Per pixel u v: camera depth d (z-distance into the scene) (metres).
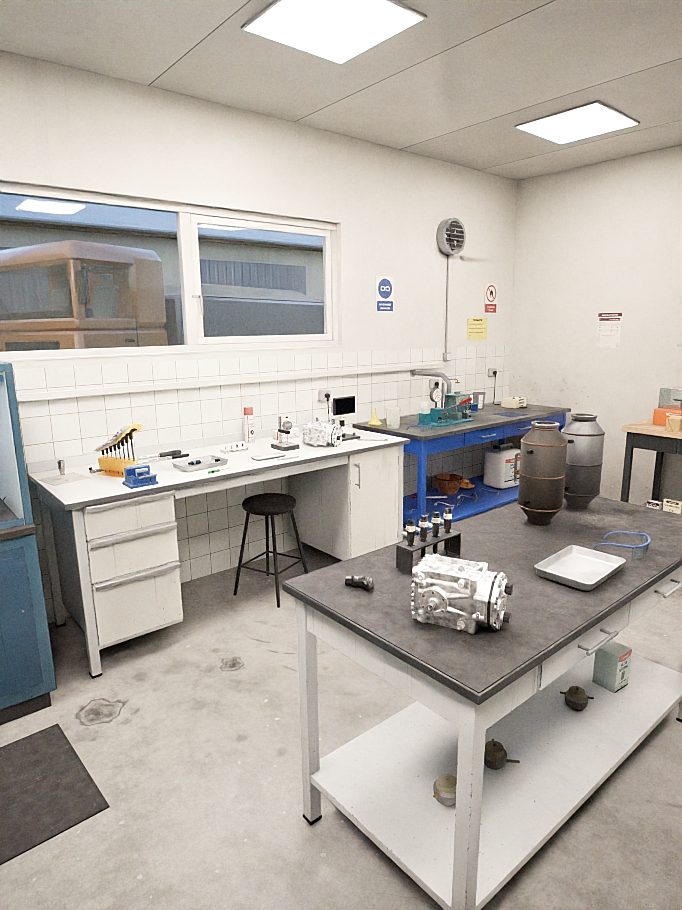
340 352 4.390
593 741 2.028
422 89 3.311
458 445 4.320
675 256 4.503
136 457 3.367
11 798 2.046
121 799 2.050
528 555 1.960
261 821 1.954
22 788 2.092
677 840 1.845
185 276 3.566
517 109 3.630
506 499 4.897
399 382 4.845
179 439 3.655
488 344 5.549
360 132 4.044
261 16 2.475
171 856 1.822
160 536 2.888
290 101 3.466
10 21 2.480
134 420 3.450
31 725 2.442
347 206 4.218
